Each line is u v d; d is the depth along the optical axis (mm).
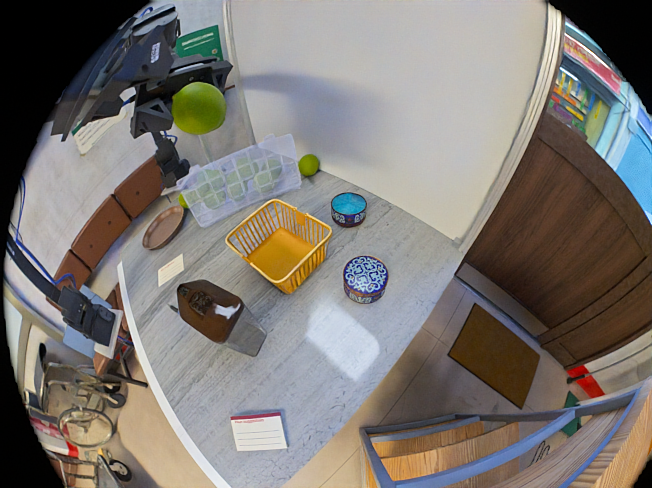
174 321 367
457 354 1029
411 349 1064
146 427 746
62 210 264
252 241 423
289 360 342
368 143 425
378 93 309
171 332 355
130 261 450
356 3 138
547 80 93
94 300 542
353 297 384
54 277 292
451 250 454
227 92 726
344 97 357
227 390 311
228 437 271
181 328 360
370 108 348
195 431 267
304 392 318
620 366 467
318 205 518
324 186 557
